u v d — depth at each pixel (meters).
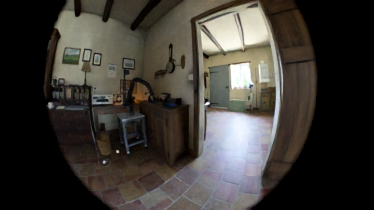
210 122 2.588
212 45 3.557
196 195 0.515
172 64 1.526
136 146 1.362
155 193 0.527
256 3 0.678
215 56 4.606
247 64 3.639
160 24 1.961
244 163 0.813
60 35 0.605
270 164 0.432
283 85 0.503
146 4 1.502
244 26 2.055
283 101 0.492
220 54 4.416
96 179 0.396
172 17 1.674
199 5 1.234
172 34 1.640
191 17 1.342
